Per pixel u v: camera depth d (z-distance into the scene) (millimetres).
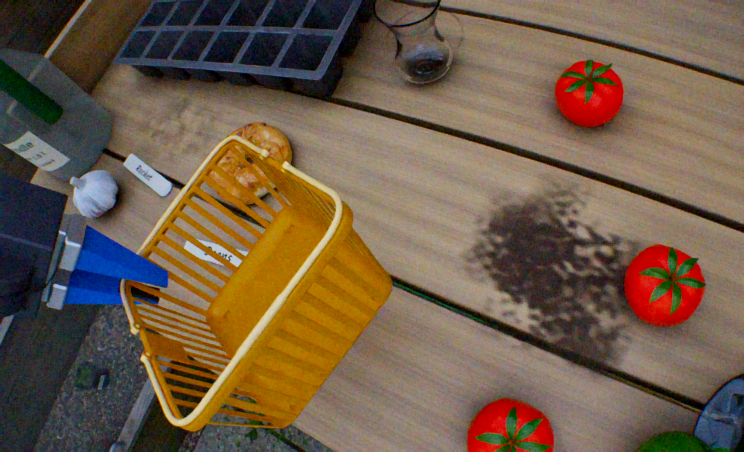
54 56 564
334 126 471
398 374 364
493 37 456
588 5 439
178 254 471
